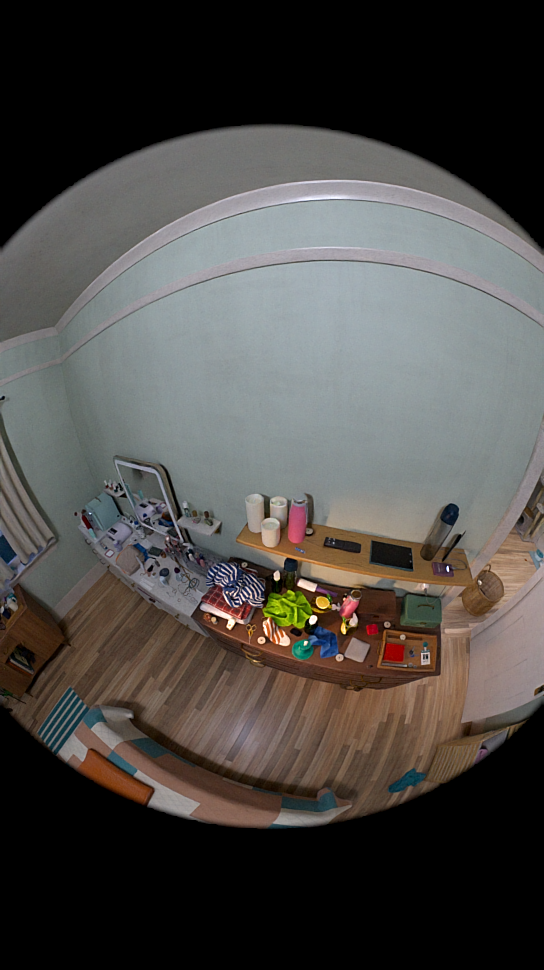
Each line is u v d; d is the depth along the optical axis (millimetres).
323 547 820
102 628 1332
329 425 704
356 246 354
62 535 1429
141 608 1639
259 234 408
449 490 630
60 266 276
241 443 873
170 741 563
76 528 1598
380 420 628
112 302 702
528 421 362
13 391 750
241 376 725
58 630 957
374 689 980
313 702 973
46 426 1170
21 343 645
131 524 1635
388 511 776
